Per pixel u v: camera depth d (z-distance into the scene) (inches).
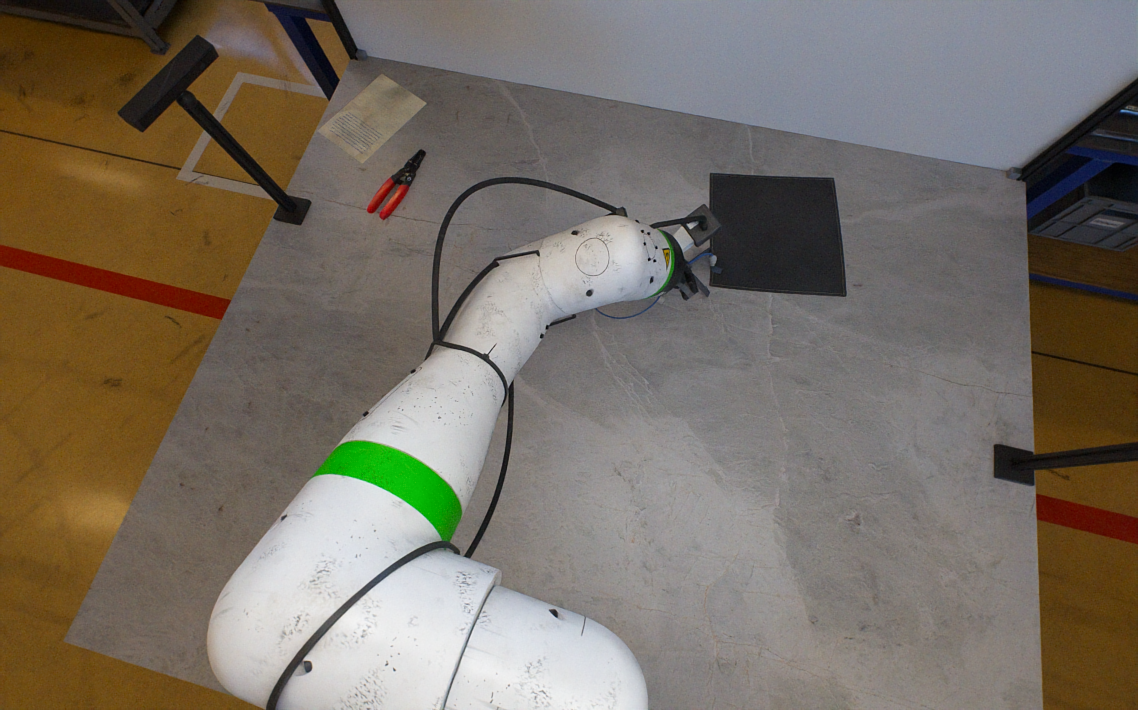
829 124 42.87
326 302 40.48
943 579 33.24
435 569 13.46
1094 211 61.80
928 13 32.89
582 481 35.70
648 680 31.82
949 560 33.59
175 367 74.80
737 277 40.34
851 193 42.57
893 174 43.06
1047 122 37.90
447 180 43.87
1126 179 67.79
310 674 11.76
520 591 33.57
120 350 75.83
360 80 47.59
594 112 45.82
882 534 34.18
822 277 40.18
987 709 30.94
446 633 12.11
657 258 24.15
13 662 63.07
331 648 11.85
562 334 39.19
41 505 68.98
